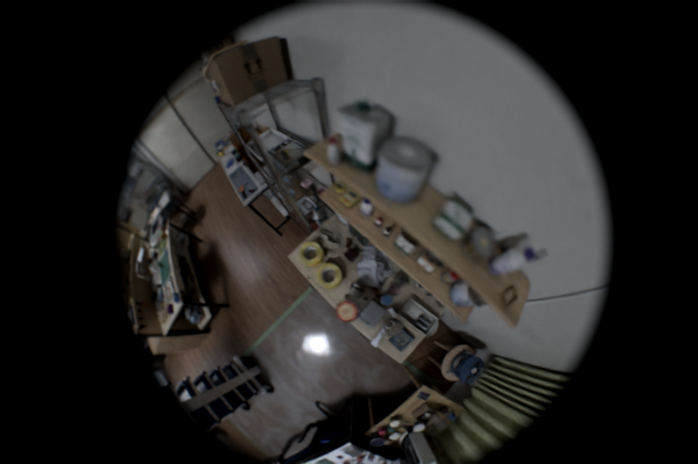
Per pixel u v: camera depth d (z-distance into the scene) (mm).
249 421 789
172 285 725
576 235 139
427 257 492
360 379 1188
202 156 1874
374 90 287
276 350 1251
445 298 544
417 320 760
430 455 314
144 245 719
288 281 1535
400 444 535
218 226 1750
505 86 109
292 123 672
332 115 456
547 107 77
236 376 827
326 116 479
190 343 919
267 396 1010
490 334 752
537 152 144
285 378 1136
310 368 1210
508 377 584
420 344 1330
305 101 469
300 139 729
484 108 168
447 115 233
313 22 143
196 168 1904
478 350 1193
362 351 1305
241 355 1171
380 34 144
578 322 162
